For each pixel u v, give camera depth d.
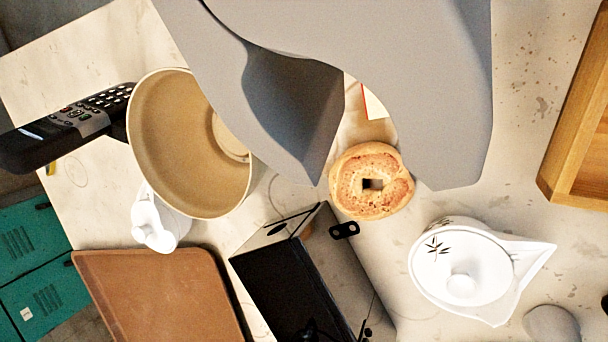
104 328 2.069
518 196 0.305
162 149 0.381
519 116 0.281
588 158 0.263
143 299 0.655
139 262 0.612
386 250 0.384
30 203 1.375
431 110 0.082
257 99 0.107
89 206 0.619
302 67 0.135
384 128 0.333
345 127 0.350
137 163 0.355
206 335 0.607
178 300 0.603
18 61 0.547
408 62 0.072
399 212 0.360
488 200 0.317
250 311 0.532
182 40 0.089
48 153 0.312
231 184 0.395
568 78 0.259
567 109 0.252
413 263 0.312
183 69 0.281
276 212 0.433
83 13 1.419
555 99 0.267
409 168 0.109
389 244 0.380
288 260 0.327
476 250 0.279
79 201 0.627
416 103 0.081
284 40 0.078
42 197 1.416
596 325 0.317
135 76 0.449
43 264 1.416
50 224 1.438
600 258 0.295
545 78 0.265
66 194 0.637
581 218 0.290
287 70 0.124
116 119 0.369
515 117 0.283
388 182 0.327
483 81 0.072
